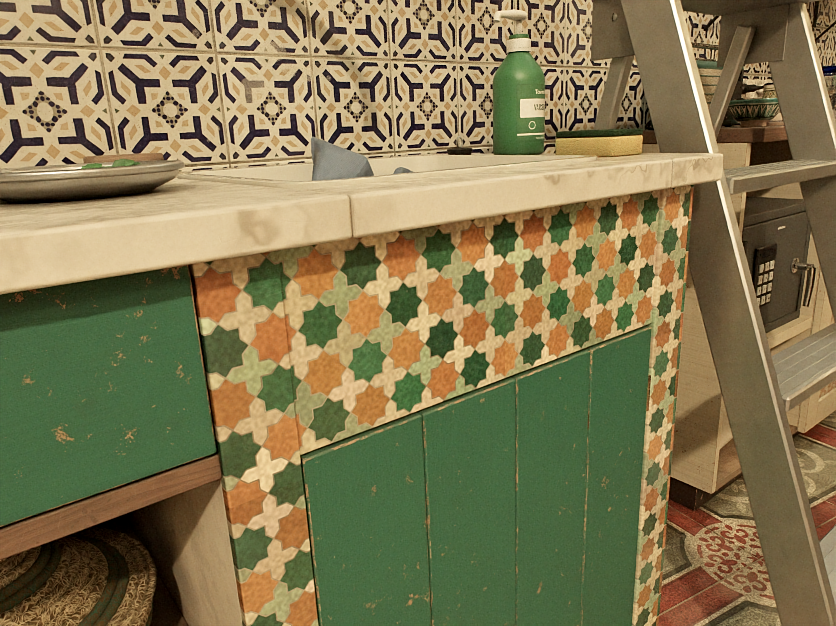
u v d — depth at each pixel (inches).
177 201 17.06
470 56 45.54
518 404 25.26
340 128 40.15
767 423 31.83
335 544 20.77
